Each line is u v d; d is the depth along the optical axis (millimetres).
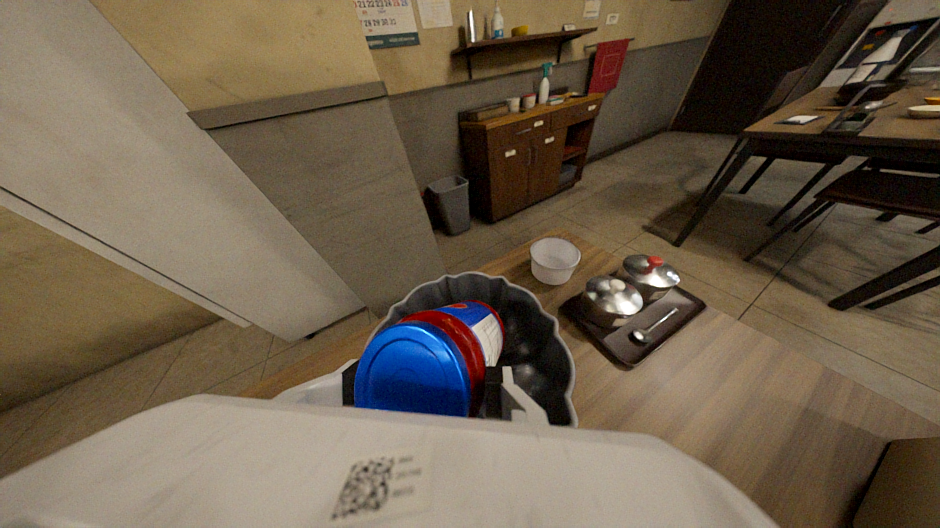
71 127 482
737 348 272
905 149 651
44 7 403
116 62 468
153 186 589
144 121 526
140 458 57
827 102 988
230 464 54
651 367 270
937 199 725
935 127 643
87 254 981
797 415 217
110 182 549
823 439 202
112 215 580
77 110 475
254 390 328
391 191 498
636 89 2310
